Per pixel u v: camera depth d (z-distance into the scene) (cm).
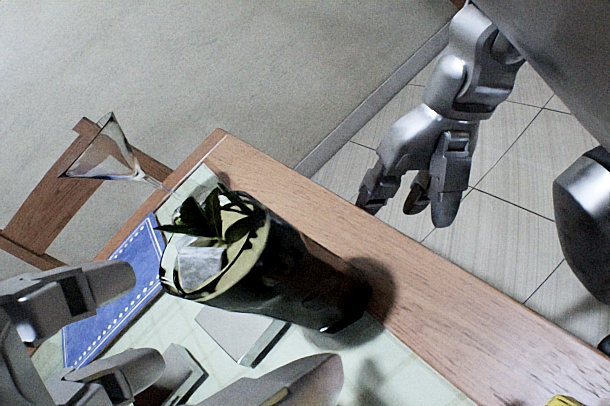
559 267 91.9
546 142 117.1
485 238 112.2
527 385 19.2
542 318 21.5
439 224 37.7
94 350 52.0
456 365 23.0
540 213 104.9
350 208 38.8
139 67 139.6
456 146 35.3
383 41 172.5
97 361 17.4
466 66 29.5
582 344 18.7
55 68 127.1
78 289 16.5
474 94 30.0
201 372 36.2
